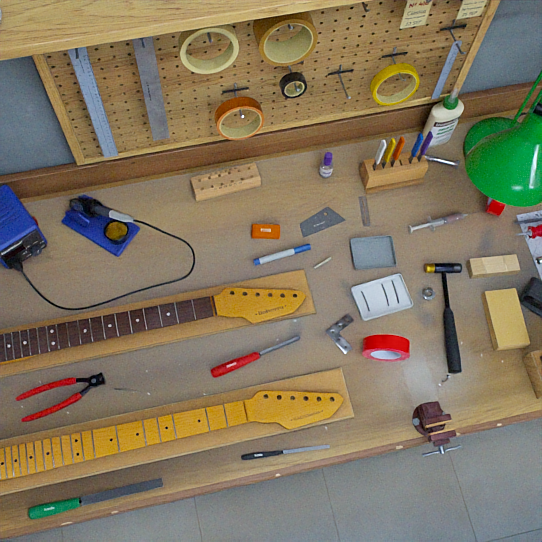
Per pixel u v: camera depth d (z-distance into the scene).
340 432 1.391
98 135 1.340
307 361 1.442
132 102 1.332
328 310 1.484
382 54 1.364
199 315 1.436
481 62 1.504
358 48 1.332
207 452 1.371
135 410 1.398
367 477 2.234
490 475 2.244
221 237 1.541
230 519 2.179
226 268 1.514
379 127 1.618
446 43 1.377
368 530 2.176
